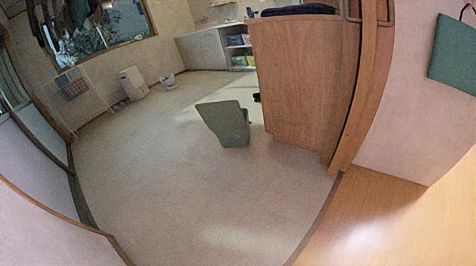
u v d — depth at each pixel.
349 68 0.421
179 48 2.658
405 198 0.518
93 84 1.830
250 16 1.678
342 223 0.542
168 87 2.244
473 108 0.196
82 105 1.803
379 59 0.338
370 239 0.437
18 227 0.129
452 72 0.198
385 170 0.658
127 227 0.662
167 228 0.655
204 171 0.929
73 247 0.288
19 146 0.486
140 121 1.609
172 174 0.944
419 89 0.347
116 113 1.993
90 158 1.228
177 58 2.779
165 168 0.994
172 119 1.501
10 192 0.189
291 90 0.705
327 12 0.441
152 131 1.392
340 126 0.596
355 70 0.413
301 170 0.821
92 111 1.960
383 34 0.277
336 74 0.528
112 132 1.548
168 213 0.726
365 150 0.672
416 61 0.297
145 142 1.271
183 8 2.312
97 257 0.345
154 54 2.400
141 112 1.802
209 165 0.961
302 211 0.638
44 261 0.119
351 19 0.273
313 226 0.566
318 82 0.599
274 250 0.516
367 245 0.421
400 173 0.601
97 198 0.837
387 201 0.547
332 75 0.541
